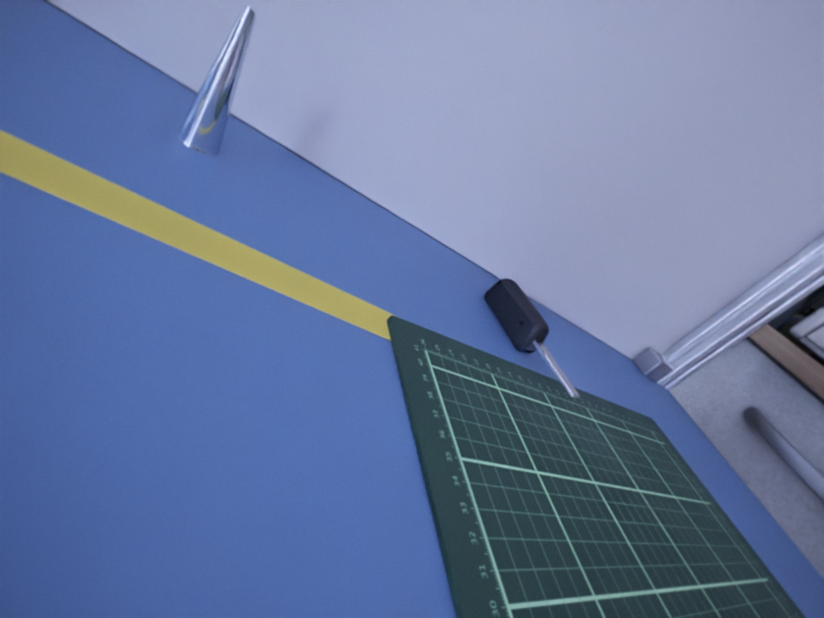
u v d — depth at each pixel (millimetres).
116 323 114
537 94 297
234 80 200
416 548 121
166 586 80
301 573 96
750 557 270
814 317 572
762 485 504
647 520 218
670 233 393
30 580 69
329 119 288
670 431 381
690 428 437
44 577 71
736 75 309
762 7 282
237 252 170
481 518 142
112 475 87
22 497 76
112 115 187
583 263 401
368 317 197
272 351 142
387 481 132
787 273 434
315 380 145
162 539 85
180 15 241
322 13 250
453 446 162
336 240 237
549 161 331
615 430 286
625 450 270
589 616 140
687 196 370
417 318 229
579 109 308
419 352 198
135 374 106
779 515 481
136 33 244
